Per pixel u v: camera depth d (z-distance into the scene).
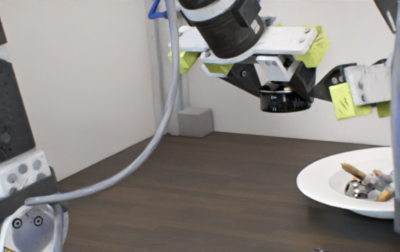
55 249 0.816
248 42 0.961
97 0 1.482
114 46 1.524
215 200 1.314
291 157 1.460
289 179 1.370
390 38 1.431
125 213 1.294
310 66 0.951
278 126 1.559
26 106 1.373
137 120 1.585
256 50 0.962
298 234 1.183
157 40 1.587
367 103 0.894
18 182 0.829
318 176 1.264
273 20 0.977
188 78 1.620
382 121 1.469
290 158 1.456
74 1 1.440
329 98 0.960
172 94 0.814
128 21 1.548
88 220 1.280
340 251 1.126
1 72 0.811
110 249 1.184
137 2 1.563
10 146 0.826
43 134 1.406
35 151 0.842
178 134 1.609
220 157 1.486
